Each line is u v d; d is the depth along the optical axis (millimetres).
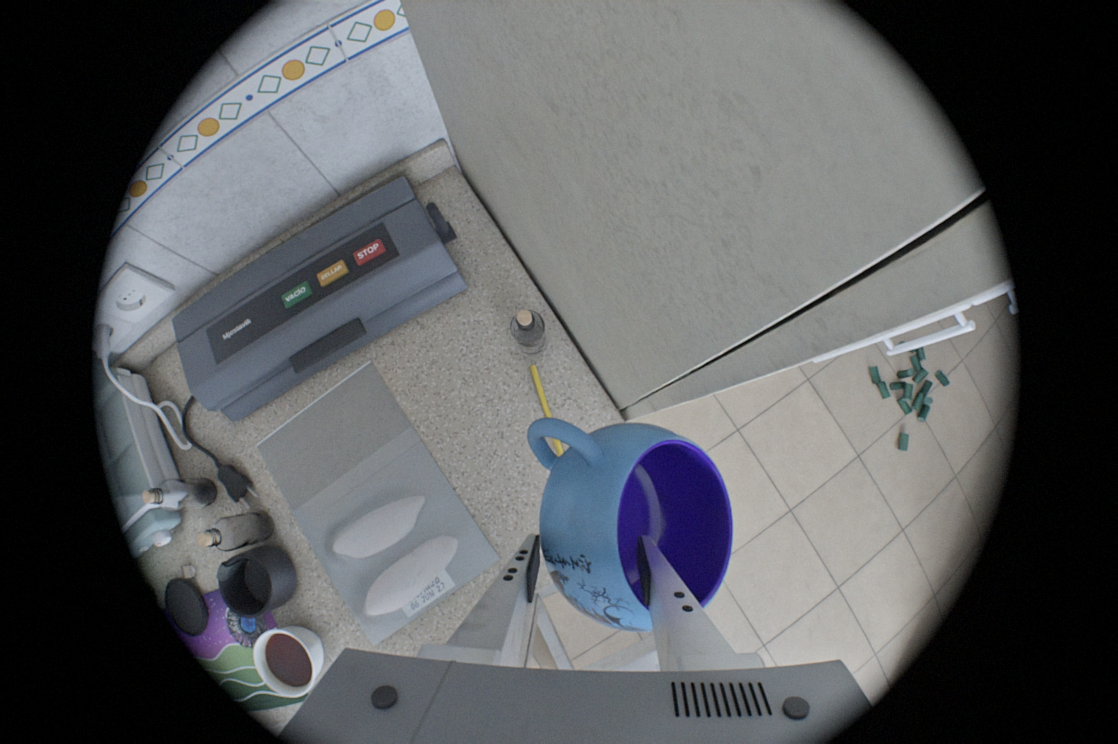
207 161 356
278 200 455
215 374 438
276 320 448
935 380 1385
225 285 459
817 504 1314
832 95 73
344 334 461
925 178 65
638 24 109
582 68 151
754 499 1323
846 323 108
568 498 188
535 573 183
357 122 429
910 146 64
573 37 142
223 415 499
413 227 467
